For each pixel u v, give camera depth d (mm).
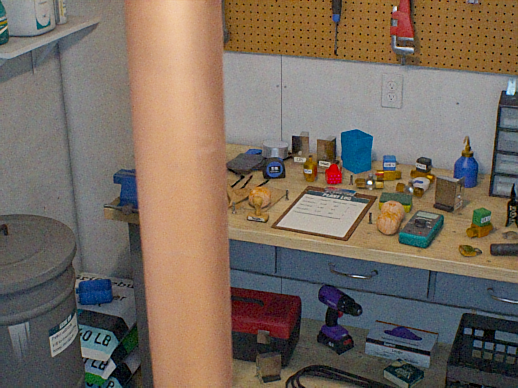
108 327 2964
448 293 2206
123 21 2934
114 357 2993
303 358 2840
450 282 2191
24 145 2968
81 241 3429
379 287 2282
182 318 326
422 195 2475
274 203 2460
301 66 2744
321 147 2681
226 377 349
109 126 3141
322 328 2900
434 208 2404
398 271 2239
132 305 3098
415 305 2941
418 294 2243
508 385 2373
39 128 3044
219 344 337
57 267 2348
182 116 290
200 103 291
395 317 2993
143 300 2637
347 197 2482
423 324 2959
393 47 2486
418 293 2242
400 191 2500
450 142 2648
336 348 2852
